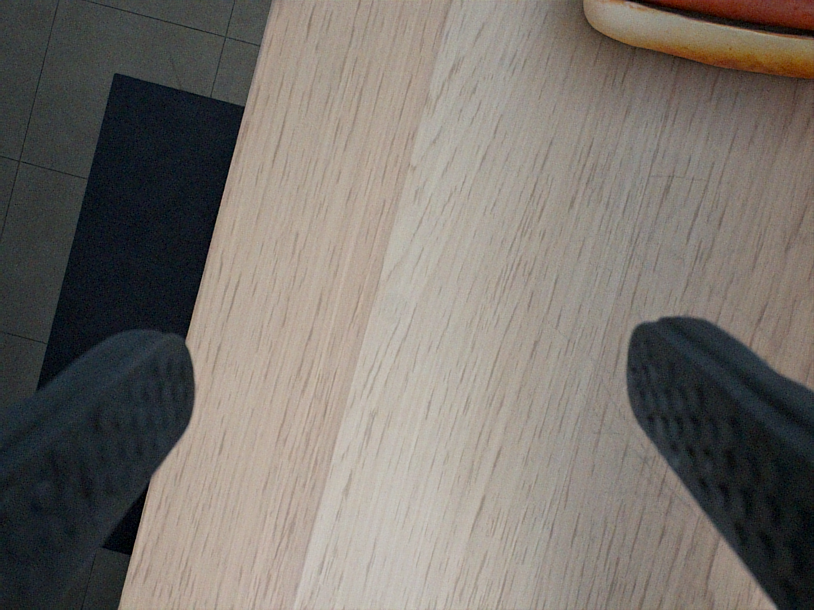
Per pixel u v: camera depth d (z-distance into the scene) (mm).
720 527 68
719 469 67
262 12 1136
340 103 244
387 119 243
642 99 241
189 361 99
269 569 249
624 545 246
